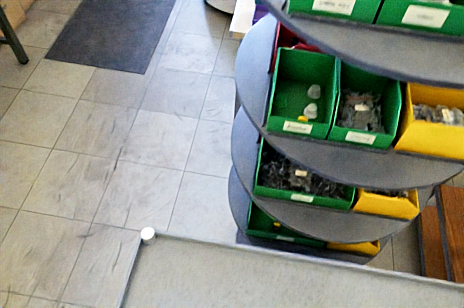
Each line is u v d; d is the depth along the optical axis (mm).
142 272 725
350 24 498
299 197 908
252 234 1136
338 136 701
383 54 475
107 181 1781
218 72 2233
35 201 1703
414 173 688
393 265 1634
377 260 1642
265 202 925
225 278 728
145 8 2525
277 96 747
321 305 711
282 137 716
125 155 1869
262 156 998
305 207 924
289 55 745
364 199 879
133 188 1769
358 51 475
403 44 488
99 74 2167
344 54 476
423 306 721
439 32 496
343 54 477
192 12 2538
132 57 2257
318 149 705
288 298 714
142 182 1789
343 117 734
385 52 477
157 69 2217
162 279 720
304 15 498
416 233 1725
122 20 2441
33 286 1498
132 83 2142
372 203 888
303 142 712
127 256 1588
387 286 738
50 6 2485
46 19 2409
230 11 2450
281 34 862
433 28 493
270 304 706
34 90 2070
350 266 734
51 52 2240
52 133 1917
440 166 700
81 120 1974
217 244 750
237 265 744
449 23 484
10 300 1465
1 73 2126
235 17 1263
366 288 733
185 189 1782
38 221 1651
